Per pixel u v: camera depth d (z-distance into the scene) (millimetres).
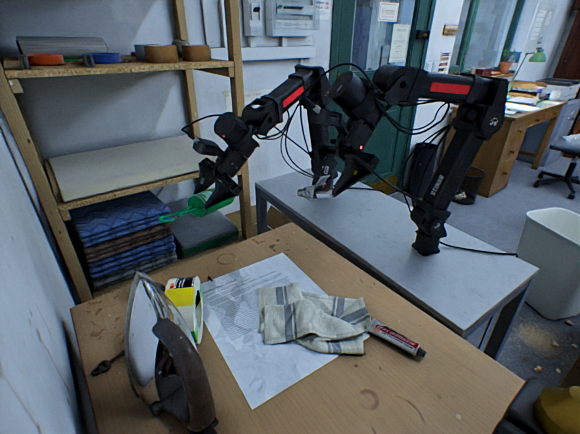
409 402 529
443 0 2516
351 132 633
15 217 602
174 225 1503
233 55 1143
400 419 506
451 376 570
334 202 1139
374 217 1051
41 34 1206
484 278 795
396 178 3081
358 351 601
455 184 784
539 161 3696
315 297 734
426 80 634
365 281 785
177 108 1604
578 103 3691
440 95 659
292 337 623
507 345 1636
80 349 611
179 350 411
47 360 449
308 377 566
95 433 622
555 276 1691
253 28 1602
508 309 894
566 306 1716
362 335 643
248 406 521
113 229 1153
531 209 2903
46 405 371
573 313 1779
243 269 819
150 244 1266
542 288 1772
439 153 3411
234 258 859
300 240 936
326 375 569
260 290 749
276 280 784
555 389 239
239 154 780
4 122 1034
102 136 1451
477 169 2980
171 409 497
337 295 743
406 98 636
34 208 968
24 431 282
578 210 2896
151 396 487
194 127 1643
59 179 1157
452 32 2693
